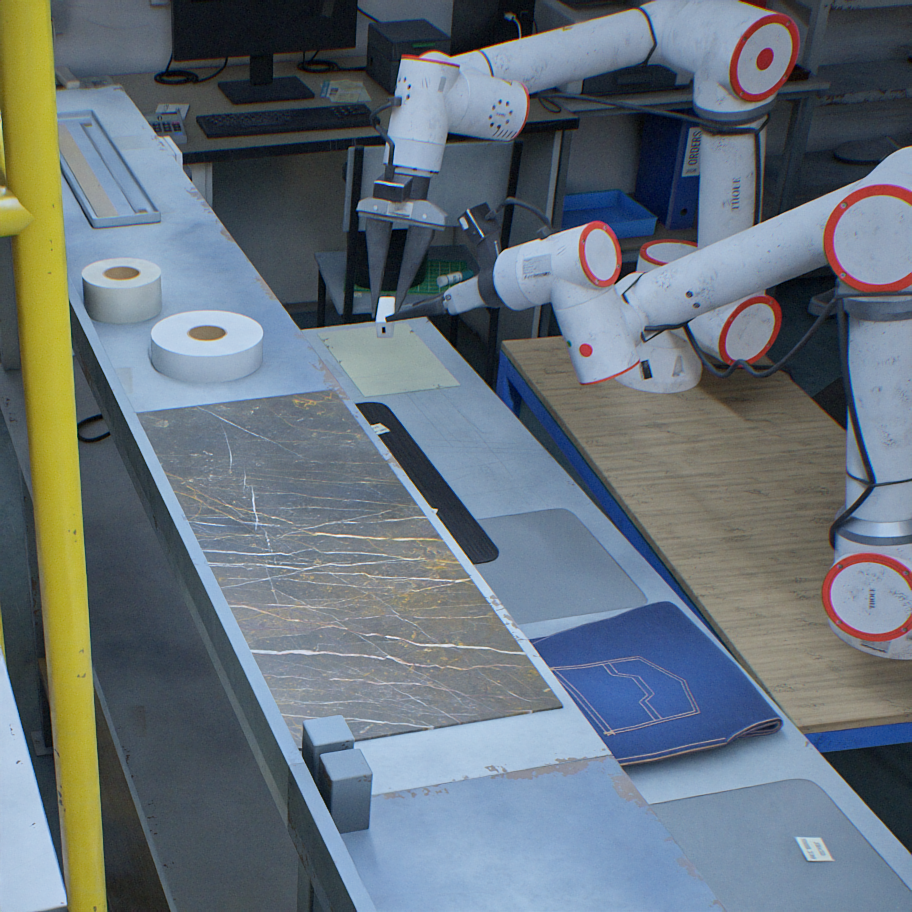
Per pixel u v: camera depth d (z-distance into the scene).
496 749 1.202
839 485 2.456
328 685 1.264
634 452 2.547
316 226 4.777
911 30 4.943
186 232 2.062
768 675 2.061
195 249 2.015
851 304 1.775
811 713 1.996
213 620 1.298
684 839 1.801
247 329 1.744
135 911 2.552
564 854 1.108
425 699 1.248
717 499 2.425
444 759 1.193
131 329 1.821
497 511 2.391
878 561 1.895
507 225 3.750
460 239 4.853
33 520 2.938
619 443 2.572
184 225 2.082
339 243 4.826
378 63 4.288
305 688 1.261
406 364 2.799
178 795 1.871
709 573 2.258
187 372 1.705
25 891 1.156
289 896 1.733
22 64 0.779
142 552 2.306
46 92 0.792
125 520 2.379
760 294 2.514
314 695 1.254
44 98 0.793
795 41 2.270
